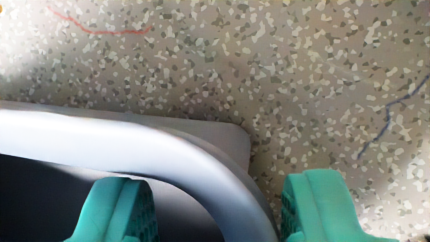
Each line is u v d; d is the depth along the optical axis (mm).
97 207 82
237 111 213
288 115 207
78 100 232
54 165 241
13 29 230
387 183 204
